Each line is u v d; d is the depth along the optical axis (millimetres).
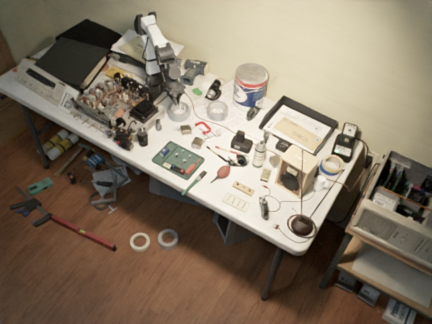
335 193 1955
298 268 2514
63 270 2406
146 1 2406
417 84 1867
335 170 1990
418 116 1962
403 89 1917
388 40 1812
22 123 3031
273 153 2089
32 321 2215
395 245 1883
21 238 2516
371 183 1966
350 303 2397
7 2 2675
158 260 2486
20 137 3023
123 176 2836
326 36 1953
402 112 1992
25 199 2692
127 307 2296
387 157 2016
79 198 2725
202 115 2227
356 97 2073
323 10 1881
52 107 2189
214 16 2219
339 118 2208
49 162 2896
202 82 2399
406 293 2132
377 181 2128
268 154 2082
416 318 2367
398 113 2007
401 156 2040
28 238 2519
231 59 2343
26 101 2208
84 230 2579
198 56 2462
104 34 2583
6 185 2751
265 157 2068
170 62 1892
